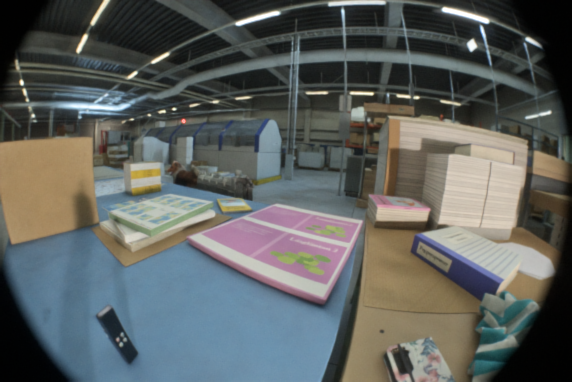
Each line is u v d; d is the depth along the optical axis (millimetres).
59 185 364
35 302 109
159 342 187
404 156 895
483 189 491
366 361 181
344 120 3499
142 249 428
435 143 811
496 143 630
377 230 680
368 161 3464
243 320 270
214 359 184
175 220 524
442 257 369
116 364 117
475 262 285
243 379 159
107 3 1988
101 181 1138
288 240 549
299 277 375
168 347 183
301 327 262
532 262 225
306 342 229
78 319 150
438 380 99
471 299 236
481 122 7140
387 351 178
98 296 223
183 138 4664
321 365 185
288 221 702
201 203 697
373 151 2821
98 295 225
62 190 374
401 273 394
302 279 368
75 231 406
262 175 4532
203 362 175
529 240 357
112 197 821
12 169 192
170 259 418
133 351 145
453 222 555
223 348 207
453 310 229
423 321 231
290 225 665
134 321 207
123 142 9267
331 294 346
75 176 419
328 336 239
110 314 131
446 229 502
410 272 392
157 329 210
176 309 266
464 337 157
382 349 196
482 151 497
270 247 501
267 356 202
